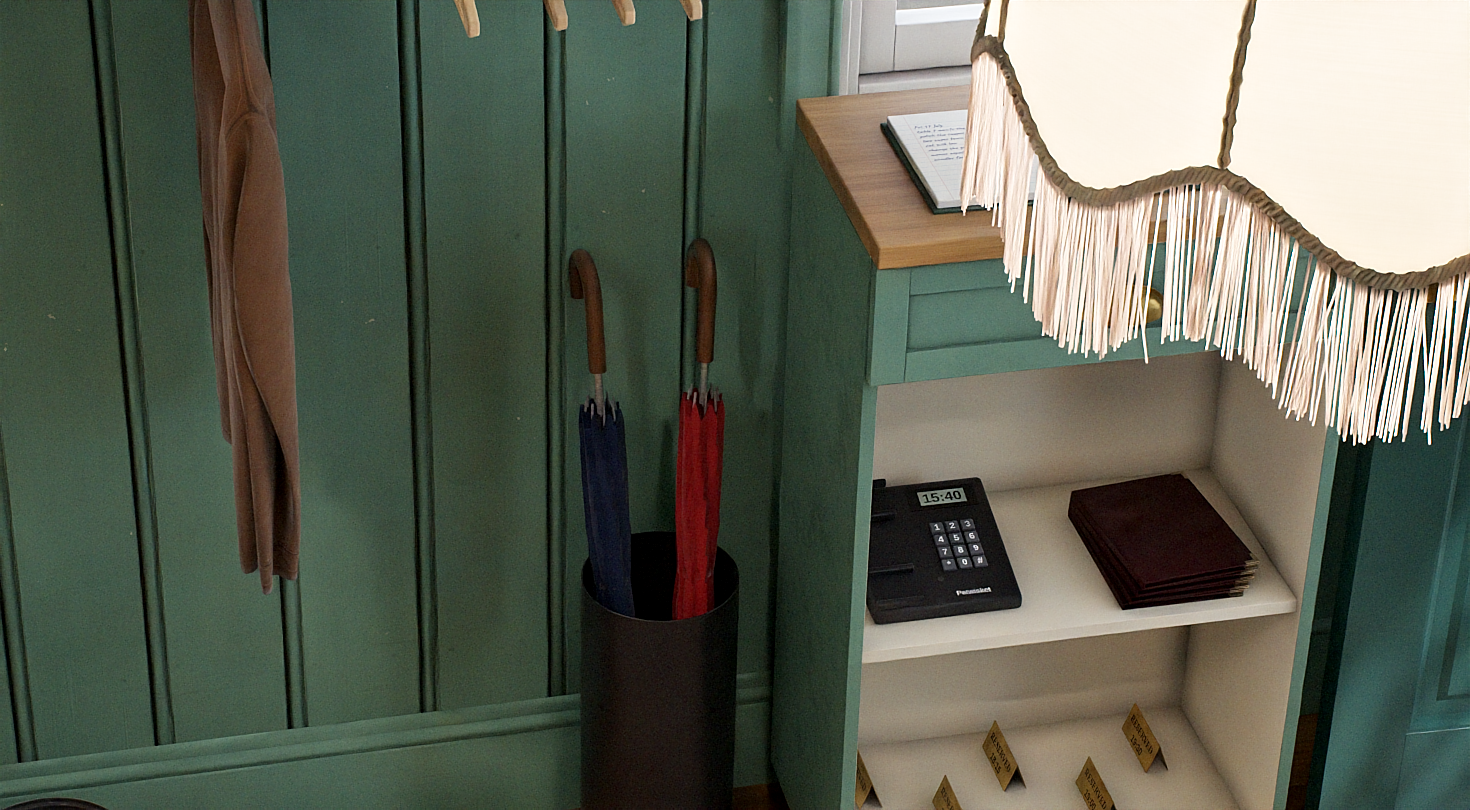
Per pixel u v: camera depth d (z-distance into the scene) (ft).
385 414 13.203
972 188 5.767
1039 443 13.699
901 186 12.011
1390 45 5.022
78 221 12.429
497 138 12.657
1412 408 12.855
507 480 13.512
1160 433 13.821
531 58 12.509
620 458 13.044
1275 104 5.089
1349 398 5.276
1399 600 13.369
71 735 13.679
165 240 12.558
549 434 13.474
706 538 13.285
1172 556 13.126
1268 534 13.382
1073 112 5.381
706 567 13.378
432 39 12.370
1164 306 5.340
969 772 14.215
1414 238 5.133
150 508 13.192
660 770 13.381
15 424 12.832
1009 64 5.509
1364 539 13.161
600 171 12.842
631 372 13.375
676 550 13.423
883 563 13.057
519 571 13.770
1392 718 13.706
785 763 14.043
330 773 14.022
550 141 12.729
